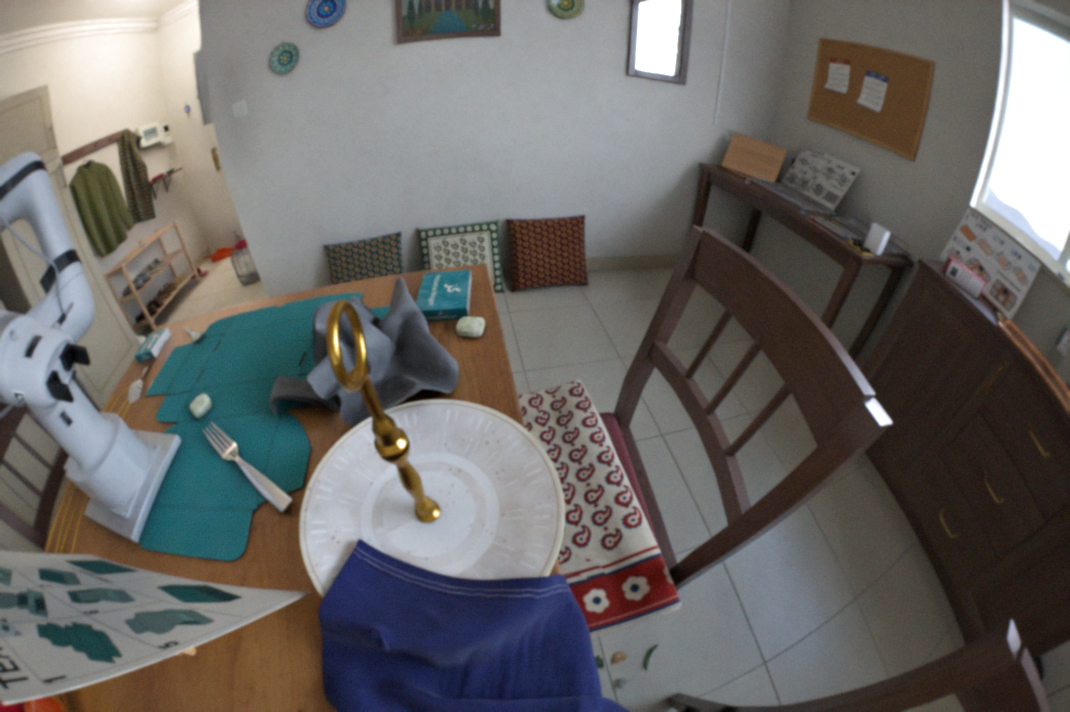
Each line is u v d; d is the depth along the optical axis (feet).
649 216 6.815
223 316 2.006
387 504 1.056
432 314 1.883
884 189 3.676
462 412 1.291
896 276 3.720
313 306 2.034
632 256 7.353
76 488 0.831
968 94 1.481
